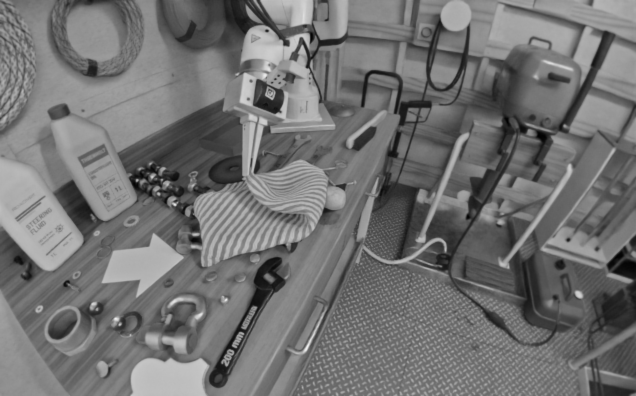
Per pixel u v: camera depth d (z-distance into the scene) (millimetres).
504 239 1551
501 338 1063
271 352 303
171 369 271
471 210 1451
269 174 538
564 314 964
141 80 549
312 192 450
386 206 1812
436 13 1222
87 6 384
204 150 688
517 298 1160
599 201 1195
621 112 1103
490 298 1236
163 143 647
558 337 1025
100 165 416
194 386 259
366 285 1324
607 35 594
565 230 1504
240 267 403
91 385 247
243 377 278
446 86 1481
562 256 1419
